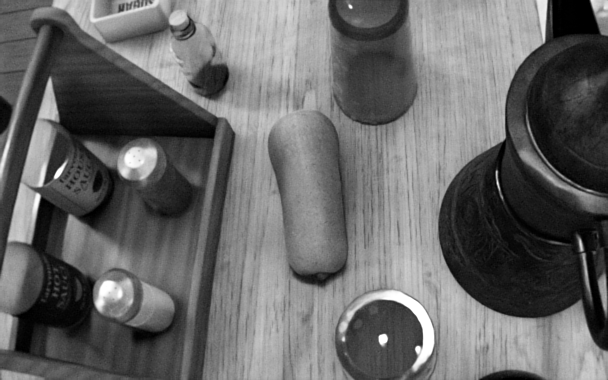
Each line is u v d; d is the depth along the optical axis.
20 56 1.499
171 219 0.498
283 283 0.482
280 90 0.545
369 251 0.487
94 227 0.499
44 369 0.323
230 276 0.486
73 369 0.343
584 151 0.264
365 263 0.484
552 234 0.351
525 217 0.353
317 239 0.445
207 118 0.490
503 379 0.428
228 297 0.480
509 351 0.452
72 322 0.450
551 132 0.275
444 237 0.472
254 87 0.548
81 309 0.453
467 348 0.455
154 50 0.571
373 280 0.479
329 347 0.461
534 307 0.440
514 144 0.289
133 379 0.386
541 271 0.394
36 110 0.342
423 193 0.502
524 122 0.293
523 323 0.459
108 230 0.498
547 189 0.281
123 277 0.393
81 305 0.451
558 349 0.449
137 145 0.425
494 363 0.449
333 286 0.479
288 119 0.471
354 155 0.518
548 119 0.275
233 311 0.476
